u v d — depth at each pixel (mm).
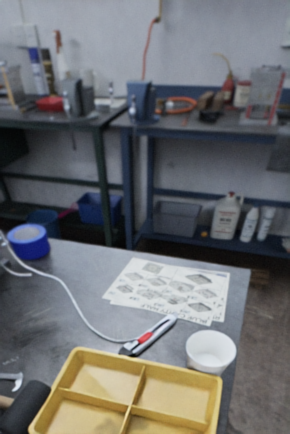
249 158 1819
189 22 1444
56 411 477
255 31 1402
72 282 702
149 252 2263
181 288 675
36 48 1653
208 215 2186
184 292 666
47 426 458
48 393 452
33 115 1537
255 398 1424
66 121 1446
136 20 1495
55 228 2145
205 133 1347
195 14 1418
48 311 639
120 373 524
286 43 1383
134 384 509
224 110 1501
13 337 592
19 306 652
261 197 1976
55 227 2140
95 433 453
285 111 1360
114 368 526
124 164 1563
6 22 1658
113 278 708
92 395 458
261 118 1312
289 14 1331
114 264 745
